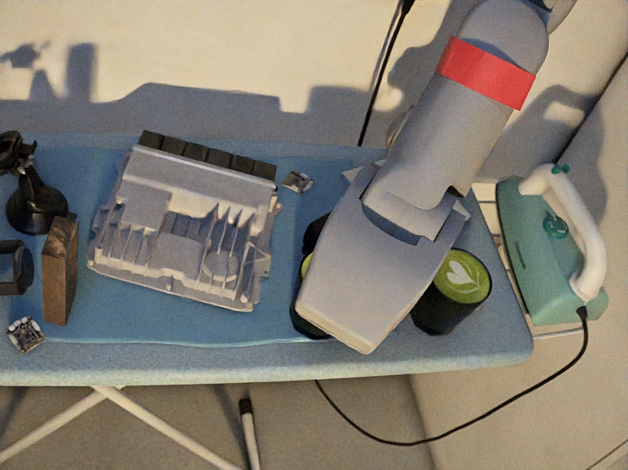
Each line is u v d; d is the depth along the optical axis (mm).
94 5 917
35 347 761
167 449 1629
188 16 965
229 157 964
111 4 922
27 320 771
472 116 501
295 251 947
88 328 793
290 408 1786
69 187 912
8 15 894
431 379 1820
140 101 1067
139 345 801
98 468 1551
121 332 802
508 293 1004
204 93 1081
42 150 937
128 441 1614
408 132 515
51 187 891
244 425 1704
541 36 498
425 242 496
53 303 752
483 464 1570
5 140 803
